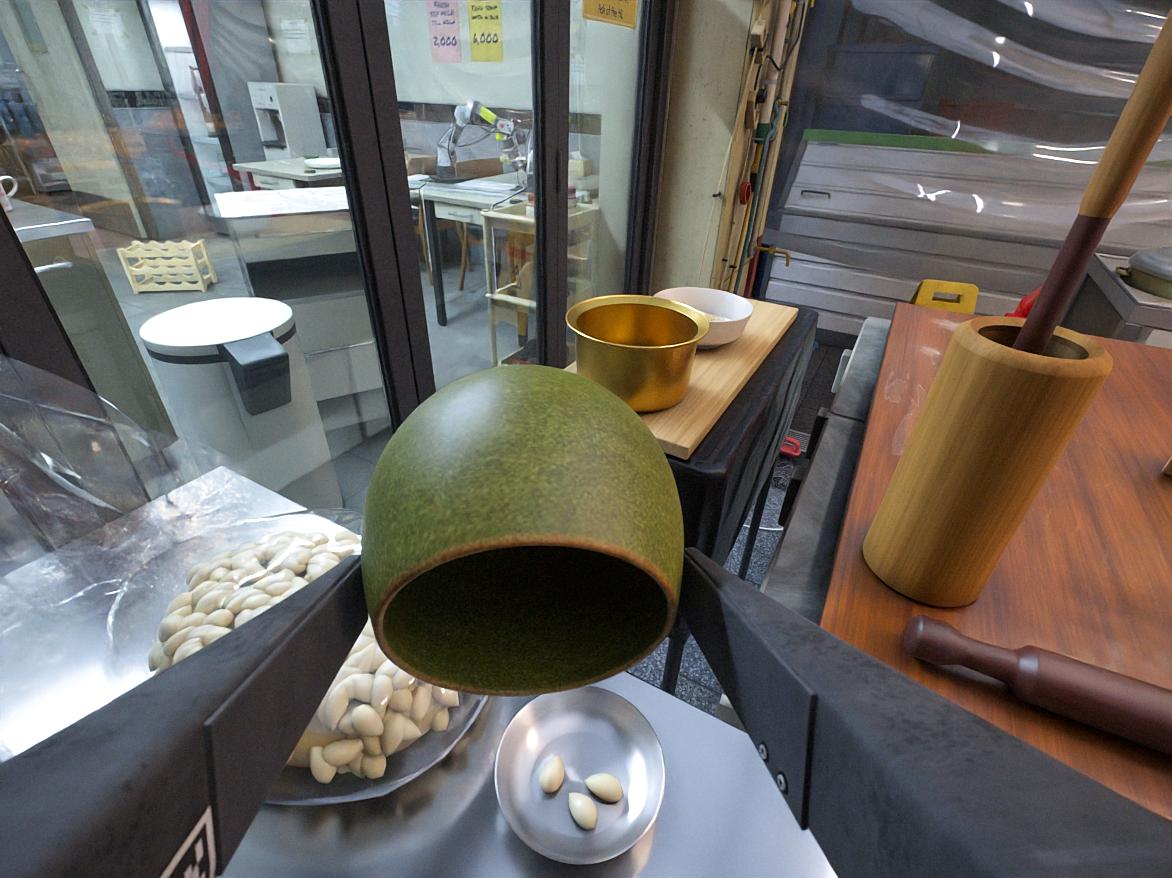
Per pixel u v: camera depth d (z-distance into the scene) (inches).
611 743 16.19
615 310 28.88
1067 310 84.37
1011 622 20.27
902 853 2.70
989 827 2.39
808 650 3.99
